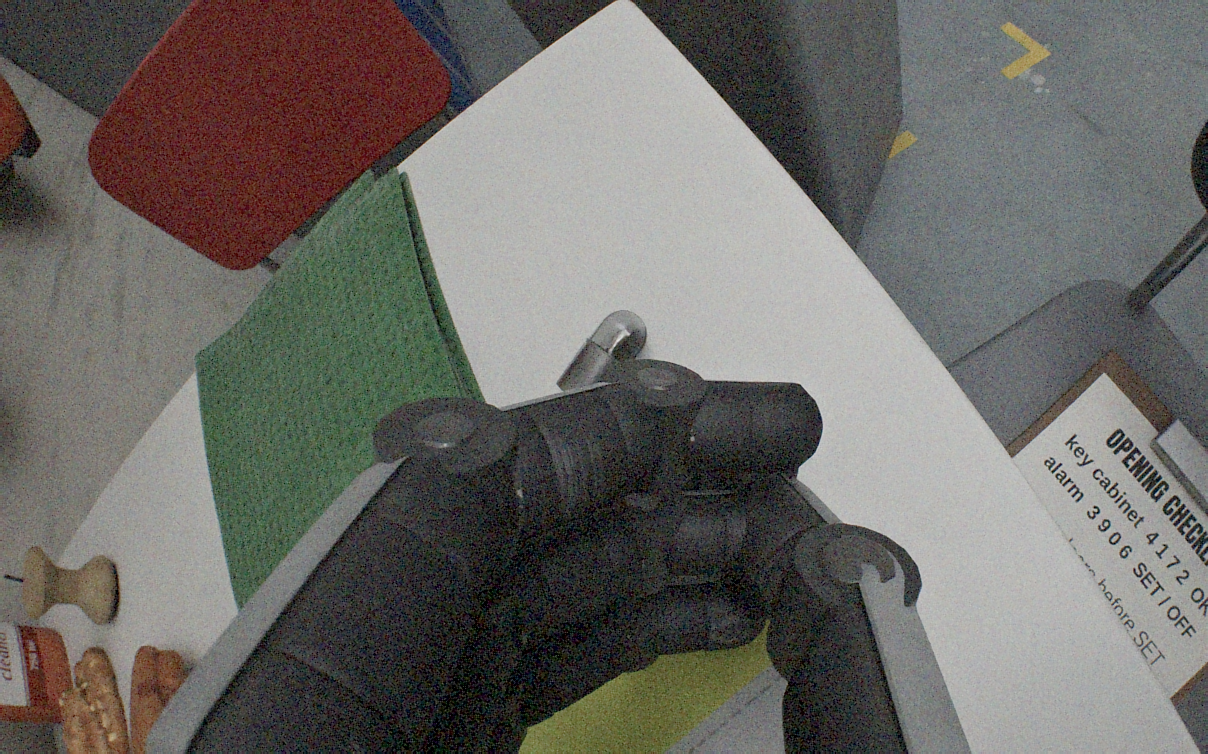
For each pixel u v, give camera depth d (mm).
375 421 177
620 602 99
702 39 529
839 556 82
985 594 118
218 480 197
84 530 267
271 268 576
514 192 209
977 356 402
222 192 478
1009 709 107
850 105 686
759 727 121
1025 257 851
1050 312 395
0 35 398
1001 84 967
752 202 174
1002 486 126
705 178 182
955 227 905
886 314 149
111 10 518
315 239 232
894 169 976
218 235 510
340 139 500
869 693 59
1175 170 808
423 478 52
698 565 93
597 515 87
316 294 213
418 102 507
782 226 168
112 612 217
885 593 76
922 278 894
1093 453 348
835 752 54
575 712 134
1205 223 280
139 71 349
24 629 218
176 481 232
